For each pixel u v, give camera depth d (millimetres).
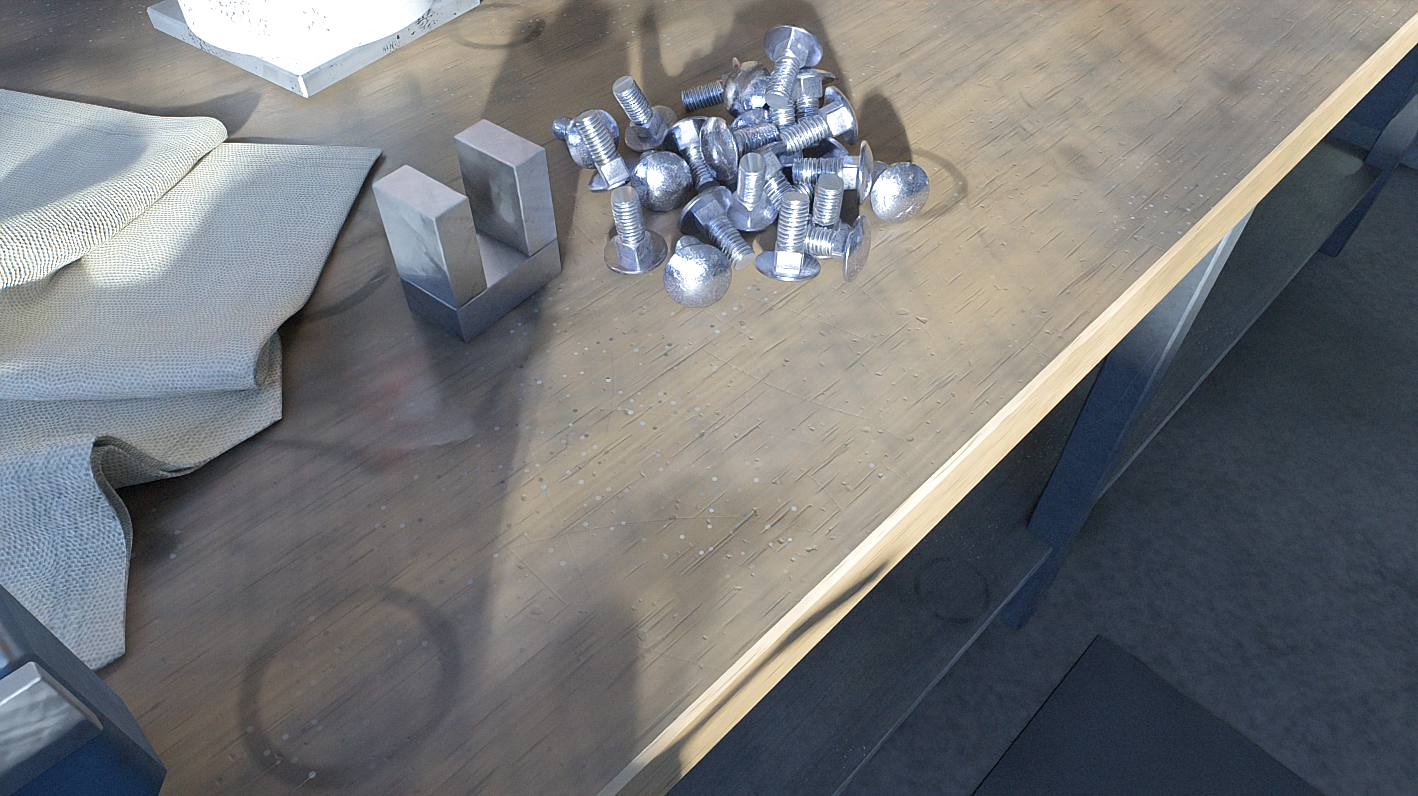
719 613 318
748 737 984
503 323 409
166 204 454
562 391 384
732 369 393
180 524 338
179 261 426
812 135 455
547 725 291
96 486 311
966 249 448
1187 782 1155
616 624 315
